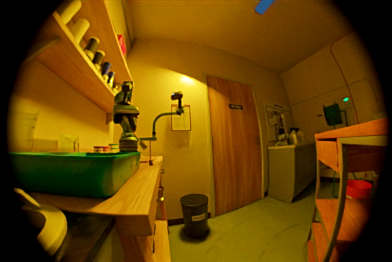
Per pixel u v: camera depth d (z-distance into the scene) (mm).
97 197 97
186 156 1234
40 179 61
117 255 55
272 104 1846
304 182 1210
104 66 538
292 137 1446
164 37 1336
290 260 362
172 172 1161
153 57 1273
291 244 491
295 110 1997
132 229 79
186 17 1028
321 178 1343
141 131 1122
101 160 104
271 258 441
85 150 514
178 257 583
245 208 1304
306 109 1720
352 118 843
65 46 168
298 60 1593
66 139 365
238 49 1646
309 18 685
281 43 1304
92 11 232
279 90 2071
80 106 475
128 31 922
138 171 303
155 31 1190
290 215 858
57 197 68
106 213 74
